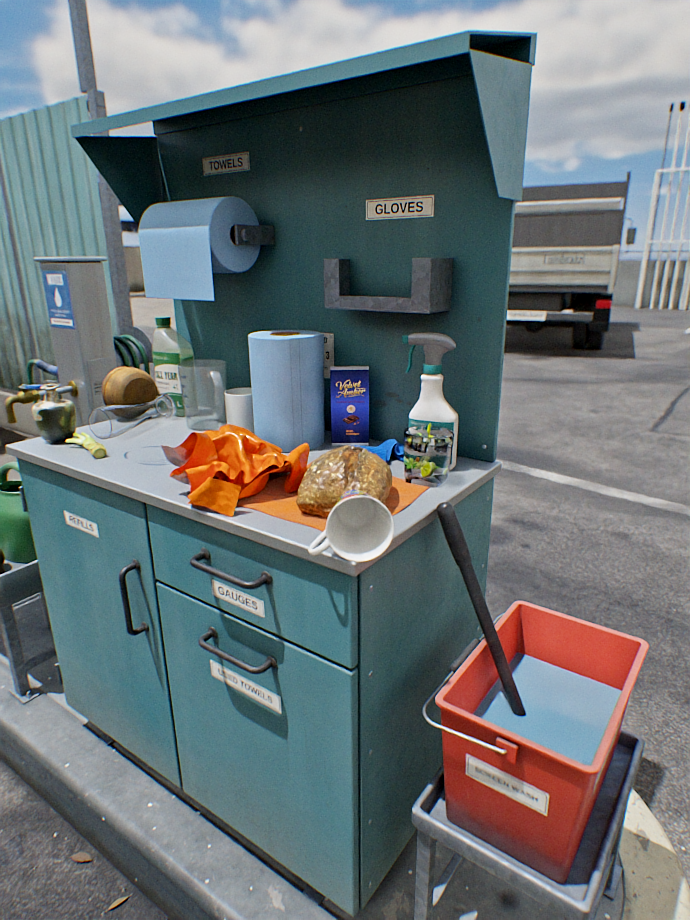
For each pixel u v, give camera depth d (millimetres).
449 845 896
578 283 7720
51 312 1858
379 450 1151
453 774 896
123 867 1335
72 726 1573
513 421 5007
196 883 1176
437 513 955
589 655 1045
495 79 857
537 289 7954
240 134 1305
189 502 957
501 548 2832
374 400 1289
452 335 1141
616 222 10140
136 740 1357
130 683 1296
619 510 3240
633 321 12451
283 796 1062
